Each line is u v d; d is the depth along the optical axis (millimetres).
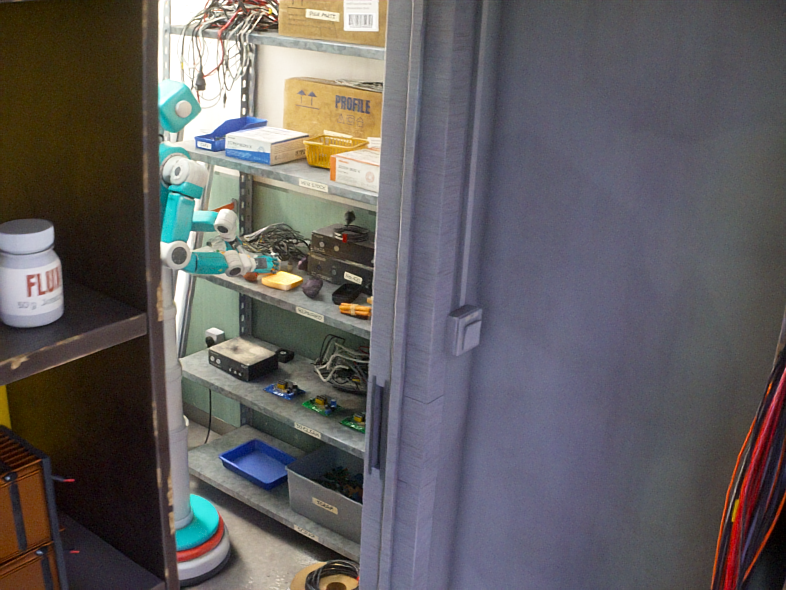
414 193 1787
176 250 2567
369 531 2107
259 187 3435
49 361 781
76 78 843
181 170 2550
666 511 1817
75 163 875
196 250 3332
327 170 2848
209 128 3525
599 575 1955
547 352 1901
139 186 820
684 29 1556
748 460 1233
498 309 1949
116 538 1008
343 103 2950
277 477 3362
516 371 1960
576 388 1880
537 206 1831
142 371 888
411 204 1788
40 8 855
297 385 3274
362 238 2991
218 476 3423
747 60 1502
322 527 3162
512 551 2087
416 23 1674
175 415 2913
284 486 3391
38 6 856
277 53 3220
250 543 3243
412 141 1747
